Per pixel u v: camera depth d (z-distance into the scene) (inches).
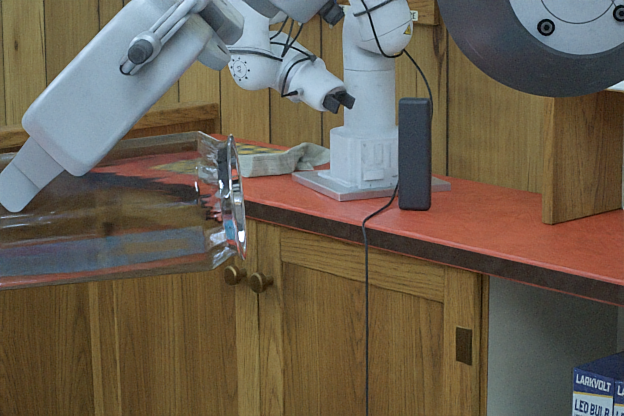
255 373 98.50
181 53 24.88
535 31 23.56
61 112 24.74
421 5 99.74
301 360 95.19
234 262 98.78
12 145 106.66
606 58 23.92
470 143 99.28
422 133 89.35
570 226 86.15
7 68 140.89
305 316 94.30
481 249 81.38
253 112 115.13
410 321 87.48
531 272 78.84
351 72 95.55
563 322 88.31
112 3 126.81
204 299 101.75
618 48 23.84
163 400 107.08
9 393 110.01
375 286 89.24
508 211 90.17
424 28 100.84
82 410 114.47
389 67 95.56
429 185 90.03
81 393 114.20
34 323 110.62
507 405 86.10
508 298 84.78
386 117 95.99
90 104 24.72
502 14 23.57
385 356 89.45
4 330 109.01
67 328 112.58
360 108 95.64
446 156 101.04
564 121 85.77
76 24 131.26
